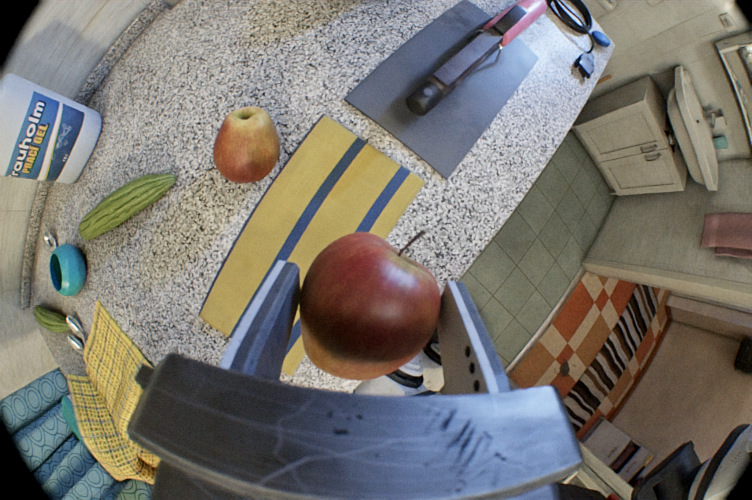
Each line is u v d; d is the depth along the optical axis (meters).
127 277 0.210
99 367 0.191
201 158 0.218
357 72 0.234
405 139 0.242
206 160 0.219
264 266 0.232
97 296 0.200
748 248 0.266
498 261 1.237
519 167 0.263
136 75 0.190
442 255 0.257
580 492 0.227
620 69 0.828
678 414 0.879
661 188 0.895
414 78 0.239
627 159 1.008
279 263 0.101
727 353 0.675
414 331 0.089
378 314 0.084
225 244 0.228
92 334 0.195
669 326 1.547
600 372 1.438
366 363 0.090
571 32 0.269
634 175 1.039
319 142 0.230
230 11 0.204
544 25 0.261
